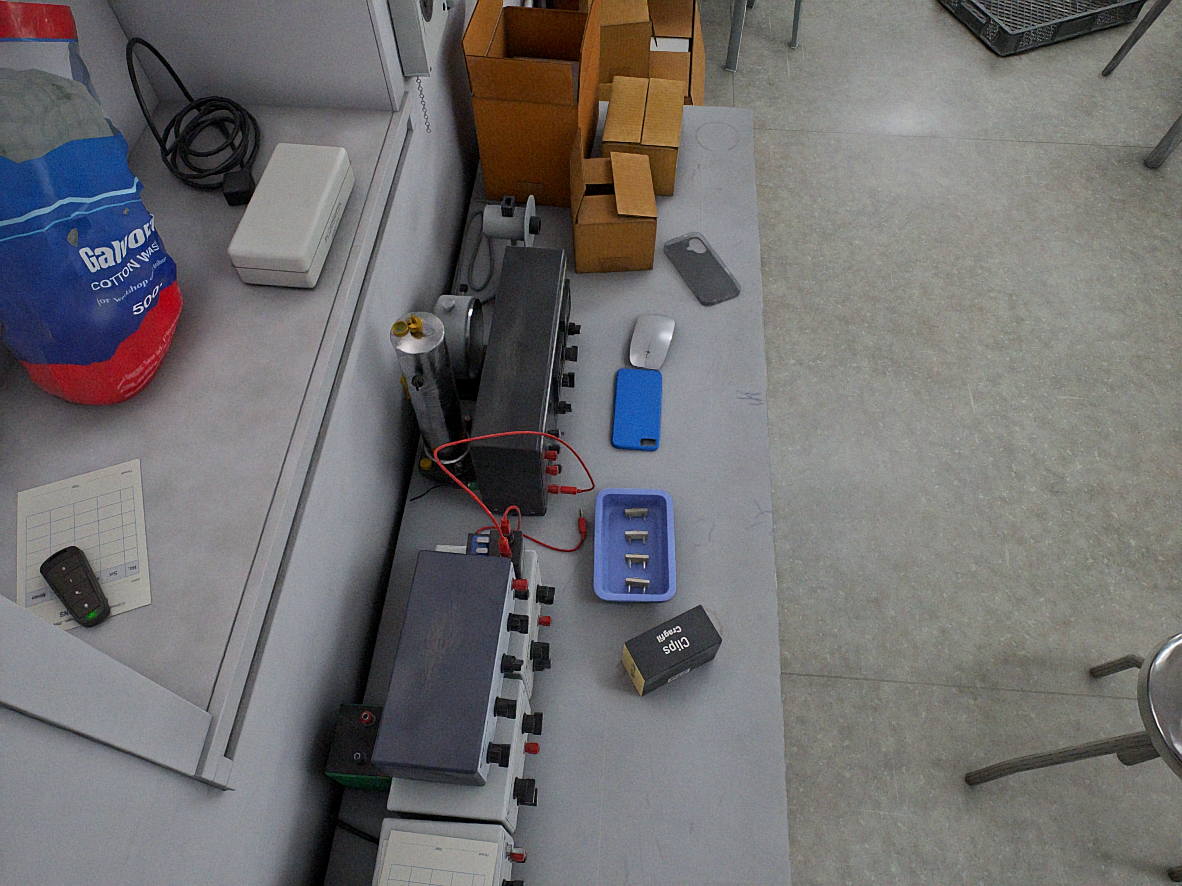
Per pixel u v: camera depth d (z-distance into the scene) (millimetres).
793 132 2643
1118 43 2898
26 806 434
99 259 691
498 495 1053
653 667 924
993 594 1816
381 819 910
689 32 2120
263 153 957
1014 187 2507
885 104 2718
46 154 640
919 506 1931
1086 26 2899
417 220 1144
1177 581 1832
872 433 2038
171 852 586
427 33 1006
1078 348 2179
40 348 696
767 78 2792
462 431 1081
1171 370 2141
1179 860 1538
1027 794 1599
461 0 1329
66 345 698
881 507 1929
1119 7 2885
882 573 1842
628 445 1157
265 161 949
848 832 1563
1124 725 1668
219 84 983
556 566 1069
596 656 1007
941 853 1545
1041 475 1975
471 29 1211
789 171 2545
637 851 893
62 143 670
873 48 2882
